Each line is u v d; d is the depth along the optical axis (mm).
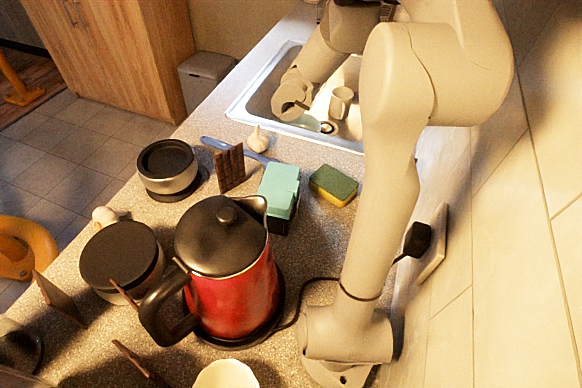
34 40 2936
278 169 638
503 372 195
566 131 207
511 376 186
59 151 2140
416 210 576
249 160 781
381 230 265
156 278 543
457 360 255
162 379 443
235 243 377
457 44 174
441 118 193
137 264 515
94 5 1775
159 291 355
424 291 390
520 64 314
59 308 452
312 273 582
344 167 760
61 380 473
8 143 2205
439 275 356
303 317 417
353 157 782
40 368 484
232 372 459
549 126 228
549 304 174
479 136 367
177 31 2000
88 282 493
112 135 2243
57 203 1838
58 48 2183
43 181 1957
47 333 518
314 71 486
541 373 164
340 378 462
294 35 1245
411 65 174
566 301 163
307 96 524
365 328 372
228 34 2053
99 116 2396
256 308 440
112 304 548
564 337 157
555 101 231
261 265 391
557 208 192
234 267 360
